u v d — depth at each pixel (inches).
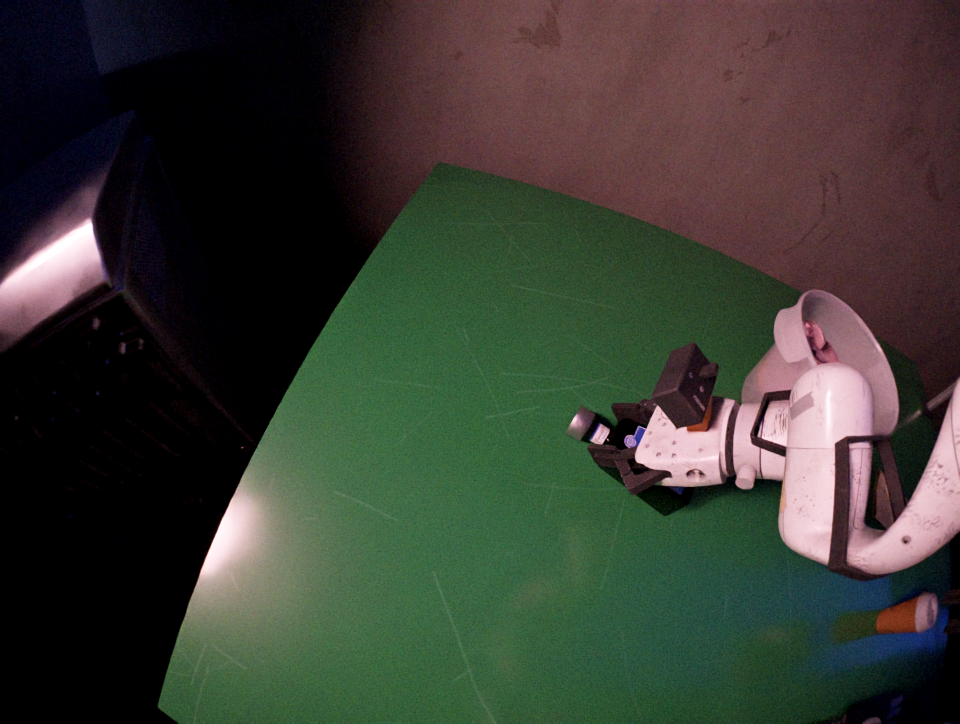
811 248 30.12
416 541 16.28
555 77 27.36
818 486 7.50
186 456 30.91
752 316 26.63
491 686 12.92
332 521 16.25
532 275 25.74
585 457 19.30
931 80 10.97
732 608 15.03
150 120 38.70
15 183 16.88
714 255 30.09
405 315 22.89
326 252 53.75
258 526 15.50
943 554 15.02
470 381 21.01
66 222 13.79
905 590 14.01
